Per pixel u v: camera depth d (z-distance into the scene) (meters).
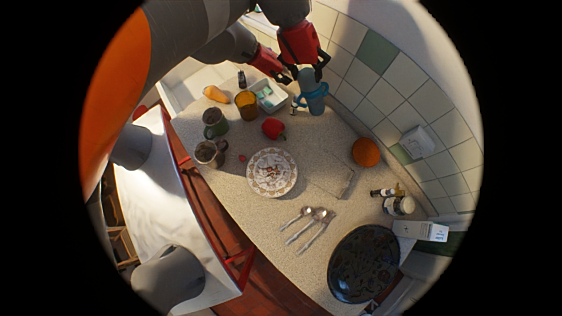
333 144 0.569
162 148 0.568
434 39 0.177
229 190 0.493
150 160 0.546
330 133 0.585
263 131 0.536
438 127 0.291
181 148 1.461
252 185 0.471
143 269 0.250
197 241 0.456
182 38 0.096
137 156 0.506
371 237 0.430
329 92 0.576
